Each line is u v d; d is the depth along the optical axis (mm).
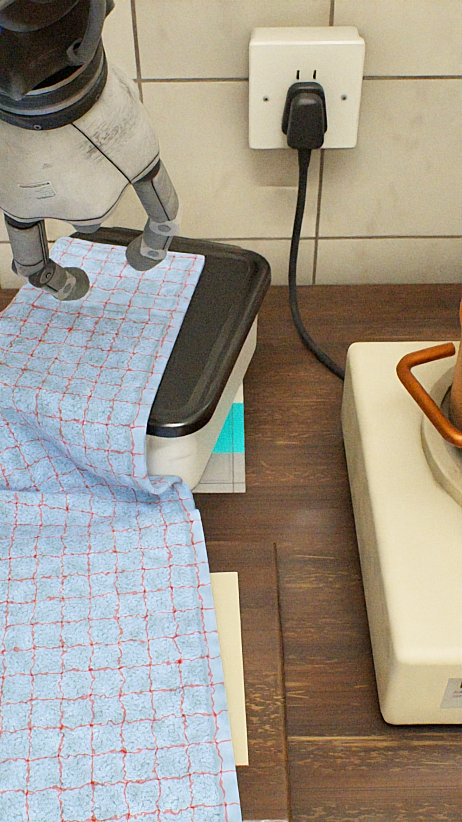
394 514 531
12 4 309
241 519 646
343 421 675
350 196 785
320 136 679
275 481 672
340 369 751
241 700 524
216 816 474
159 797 480
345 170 767
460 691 487
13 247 472
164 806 477
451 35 687
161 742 502
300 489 666
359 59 665
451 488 536
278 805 482
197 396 610
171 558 594
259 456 690
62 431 604
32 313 669
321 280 848
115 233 755
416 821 493
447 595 490
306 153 694
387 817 495
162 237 515
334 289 843
